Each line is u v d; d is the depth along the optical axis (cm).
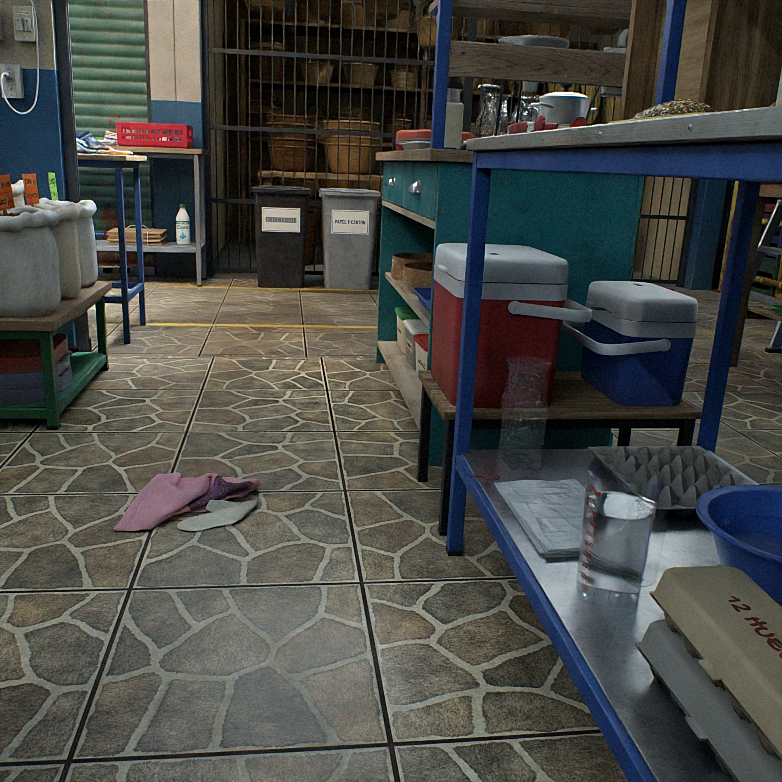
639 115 97.1
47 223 217.3
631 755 78.3
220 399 265.7
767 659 71.1
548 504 133.0
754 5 111.1
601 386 183.9
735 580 85.0
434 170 197.8
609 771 107.4
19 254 215.3
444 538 173.5
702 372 331.6
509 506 133.6
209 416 247.8
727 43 112.2
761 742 69.4
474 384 155.0
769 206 525.8
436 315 184.4
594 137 84.9
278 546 166.6
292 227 487.7
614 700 85.8
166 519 176.5
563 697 122.4
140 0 483.8
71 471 200.5
